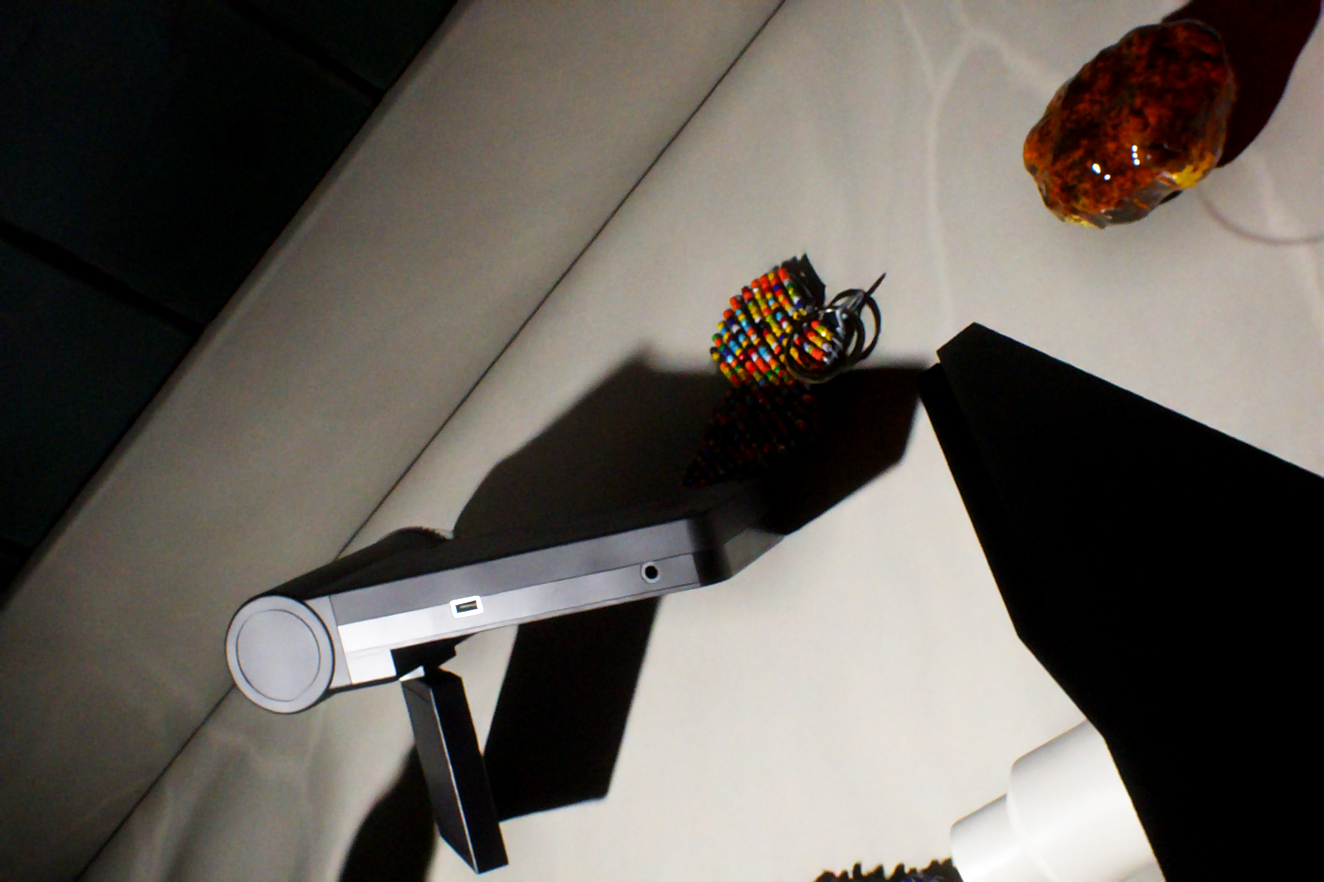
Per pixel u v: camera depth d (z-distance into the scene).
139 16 0.591
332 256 0.651
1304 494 0.074
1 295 0.620
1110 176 0.514
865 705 0.535
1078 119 0.523
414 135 0.640
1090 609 0.078
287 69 0.619
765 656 0.565
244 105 0.619
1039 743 0.495
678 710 0.579
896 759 0.521
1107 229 0.543
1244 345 0.500
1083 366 0.530
